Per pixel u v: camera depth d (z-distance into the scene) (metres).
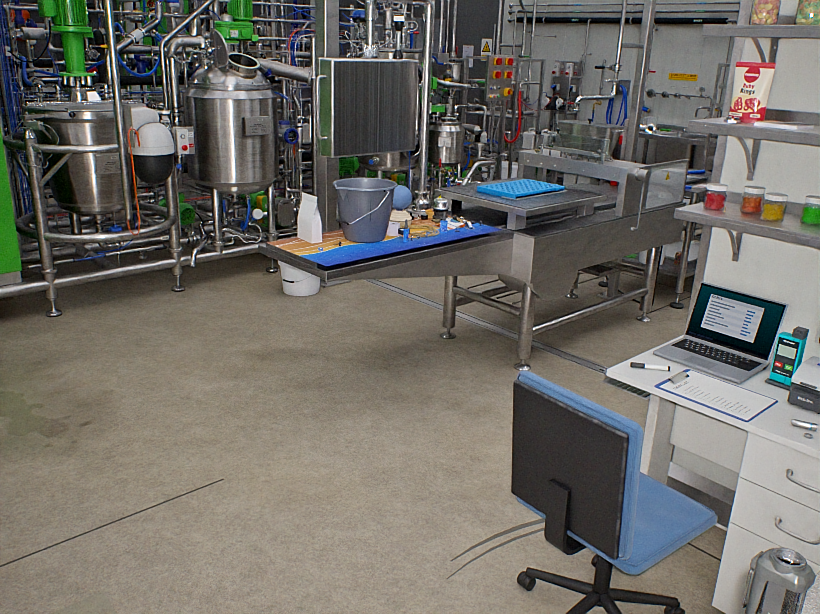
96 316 4.924
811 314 2.594
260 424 3.631
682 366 2.645
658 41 8.694
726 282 2.799
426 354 4.509
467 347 4.634
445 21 10.979
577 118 9.615
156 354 4.377
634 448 1.890
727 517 2.941
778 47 2.496
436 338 4.757
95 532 2.810
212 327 4.808
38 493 3.033
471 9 10.668
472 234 3.825
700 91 8.366
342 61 3.799
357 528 2.885
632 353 4.630
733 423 2.289
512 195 4.166
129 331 4.698
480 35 10.644
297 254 3.367
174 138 5.146
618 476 1.918
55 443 3.402
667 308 5.457
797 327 2.455
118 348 4.441
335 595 2.535
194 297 5.342
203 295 5.389
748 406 2.354
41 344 4.459
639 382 2.512
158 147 4.521
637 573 2.047
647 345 4.763
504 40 10.346
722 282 2.810
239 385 4.027
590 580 2.648
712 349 2.762
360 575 2.633
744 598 0.869
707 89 8.383
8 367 4.143
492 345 4.678
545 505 2.185
